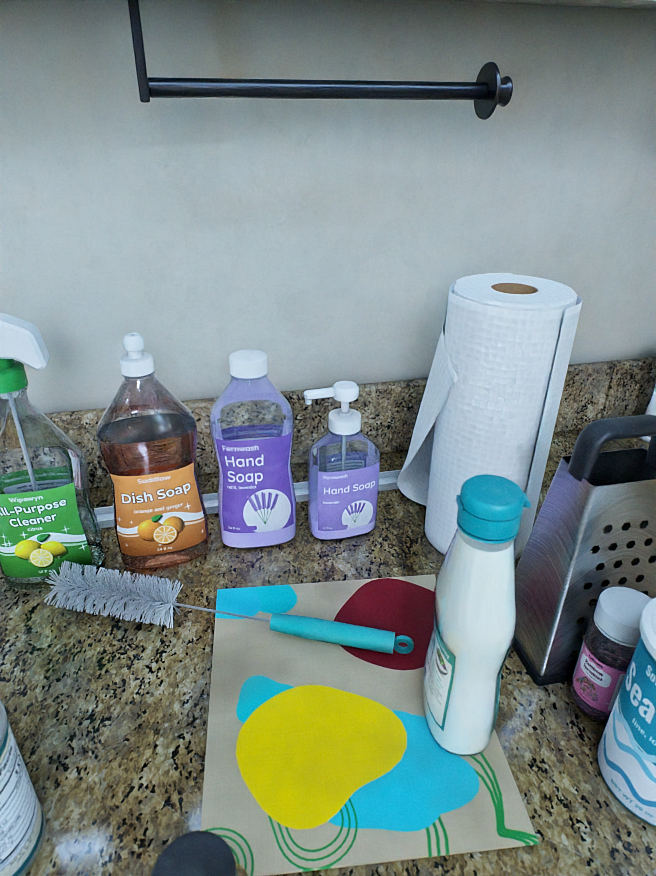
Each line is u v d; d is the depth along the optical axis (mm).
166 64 580
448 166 688
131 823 404
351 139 650
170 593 540
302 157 647
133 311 682
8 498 538
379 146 660
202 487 759
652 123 720
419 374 809
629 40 669
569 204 744
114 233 639
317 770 433
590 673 458
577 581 464
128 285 667
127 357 536
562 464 466
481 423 554
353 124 643
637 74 688
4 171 590
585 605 476
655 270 818
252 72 599
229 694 489
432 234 721
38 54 553
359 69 620
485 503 360
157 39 569
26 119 574
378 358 783
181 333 707
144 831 399
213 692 490
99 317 676
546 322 504
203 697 490
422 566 631
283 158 643
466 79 648
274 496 625
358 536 674
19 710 478
